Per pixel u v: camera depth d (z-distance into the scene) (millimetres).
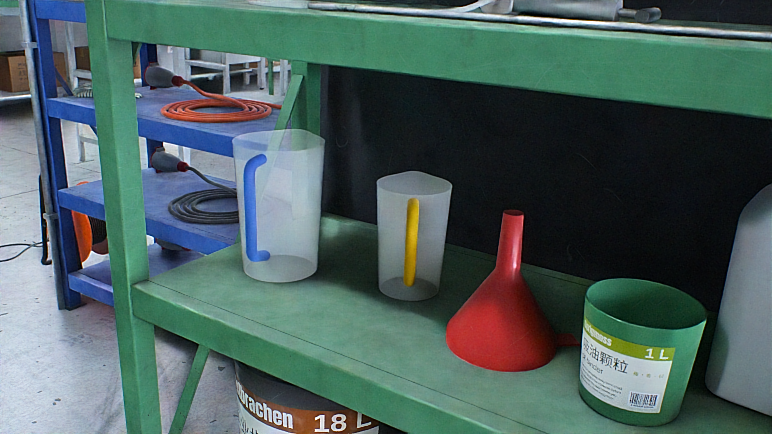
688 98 532
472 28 615
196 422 1642
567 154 1104
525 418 734
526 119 1127
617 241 1096
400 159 1281
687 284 1053
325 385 833
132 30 862
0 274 2382
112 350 1936
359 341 876
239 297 982
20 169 3611
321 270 1083
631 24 626
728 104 518
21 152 3938
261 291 1003
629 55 548
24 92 4764
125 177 961
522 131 1136
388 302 985
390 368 818
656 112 1015
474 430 727
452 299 1002
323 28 703
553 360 850
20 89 4789
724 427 732
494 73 614
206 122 1719
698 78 525
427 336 895
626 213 1076
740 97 513
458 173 1222
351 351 852
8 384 1760
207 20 788
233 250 1147
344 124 1332
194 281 1027
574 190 1113
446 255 1162
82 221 2296
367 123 1302
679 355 696
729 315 755
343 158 1354
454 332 861
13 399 1701
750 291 732
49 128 1978
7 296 2226
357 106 1304
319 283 1037
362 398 805
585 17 734
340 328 906
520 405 756
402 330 908
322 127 1363
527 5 762
